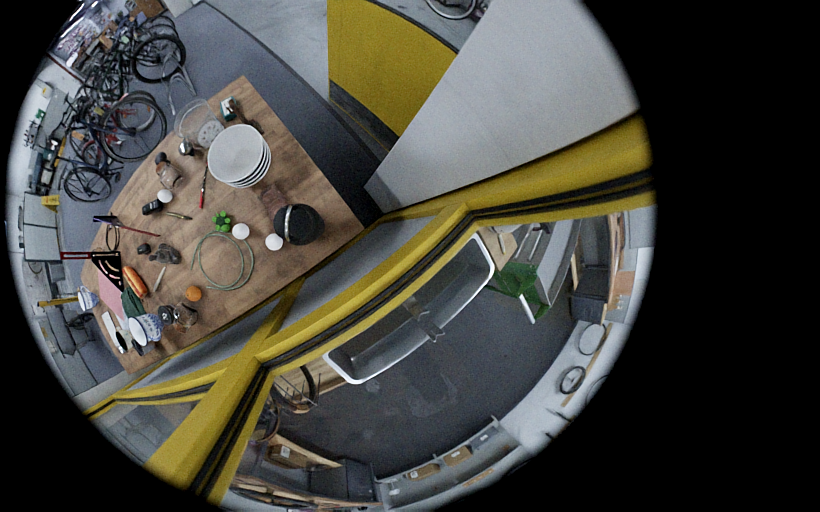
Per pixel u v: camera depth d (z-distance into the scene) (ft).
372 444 3.220
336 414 3.544
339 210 1.689
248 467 1.567
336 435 3.358
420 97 2.425
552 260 1.812
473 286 1.775
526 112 0.573
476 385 3.520
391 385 3.700
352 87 3.532
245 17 5.420
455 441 2.857
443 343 3.855
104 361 3.162
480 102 0.806
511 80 0.541
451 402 3.462
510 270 2.214
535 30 0.241
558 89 0.329
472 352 3.760
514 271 2.124
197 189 1.720
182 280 1.597
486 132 0.902
